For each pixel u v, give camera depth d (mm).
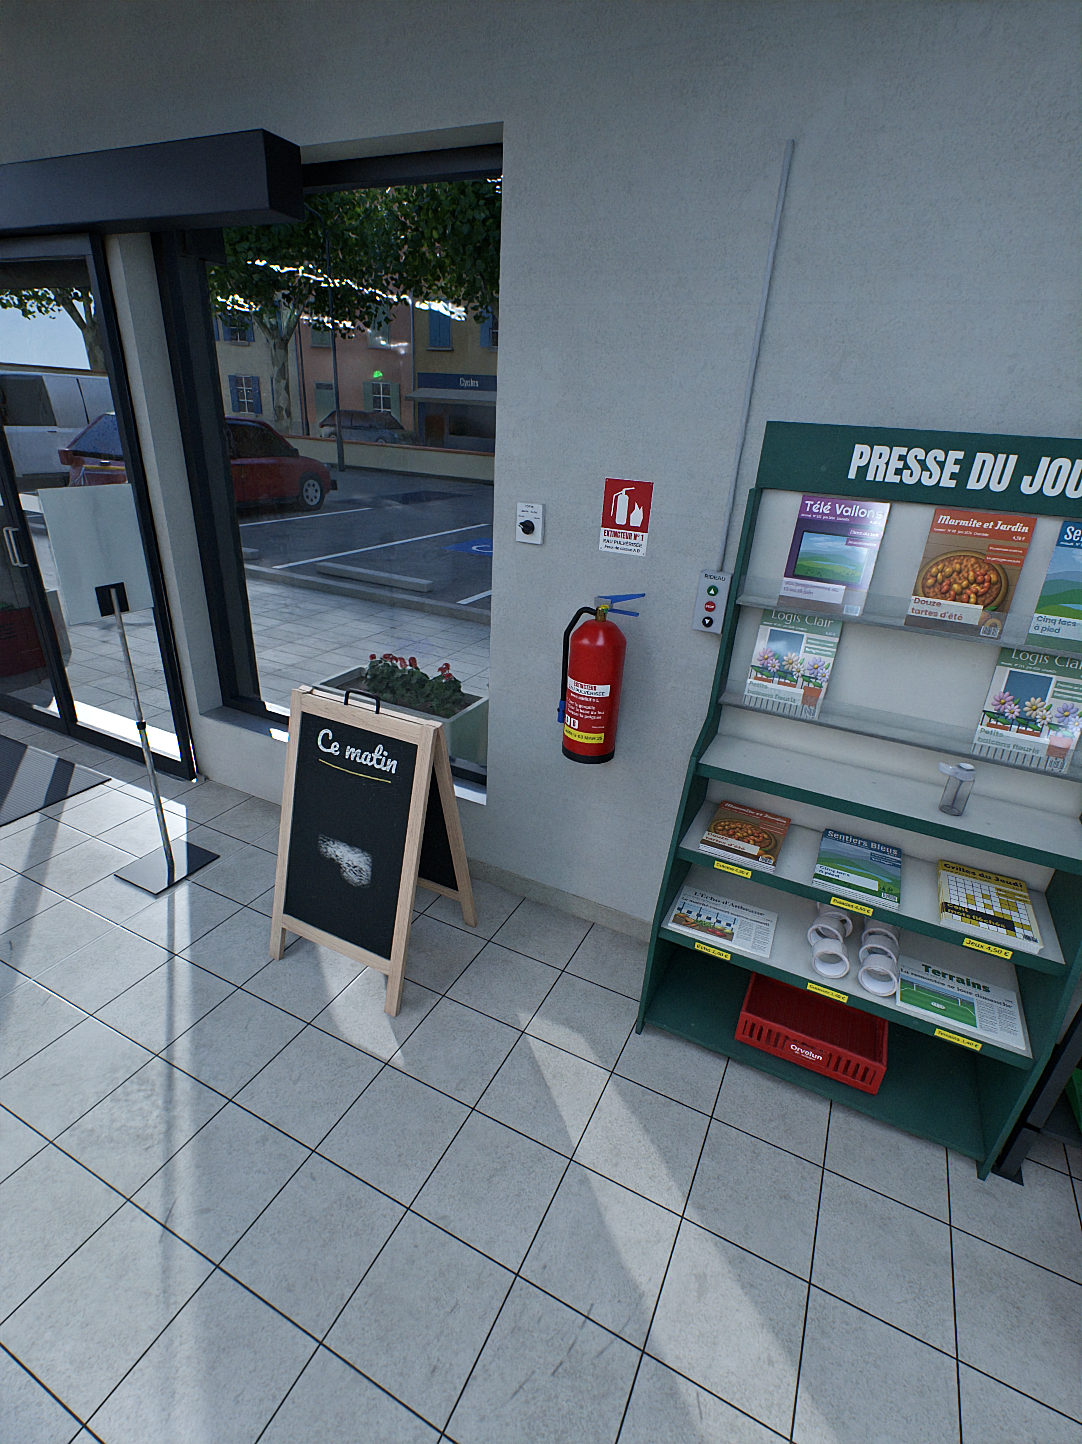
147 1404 1312
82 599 2239
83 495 2166
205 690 3287
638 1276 1556
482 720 3412
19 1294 1459
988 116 1394
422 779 2003
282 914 2318
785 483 1766
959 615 1656
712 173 1632
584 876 2588
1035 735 1684
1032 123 1370
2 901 2554
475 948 2473
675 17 1558
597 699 2056
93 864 2782
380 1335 1430
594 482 2027
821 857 1910
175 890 2666
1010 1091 1738
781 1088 2020
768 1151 1842
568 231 1816
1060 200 1392
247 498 10609
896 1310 1524
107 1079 1923
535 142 1775
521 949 2481
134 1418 1293
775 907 2119
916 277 1535
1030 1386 1415
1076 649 1569
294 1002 2205
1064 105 1343
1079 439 1481
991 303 1495
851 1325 1494
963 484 1600
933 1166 1830
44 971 2262
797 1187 1759
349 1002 2218
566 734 2160
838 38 1451
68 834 2957
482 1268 1552
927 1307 1533
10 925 2444
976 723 1786
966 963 1941
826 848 1953
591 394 1940
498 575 2285
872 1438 1328
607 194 1745
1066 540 1555
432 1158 1773
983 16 1348
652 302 1788
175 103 2188
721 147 1606
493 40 1734
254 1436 1280
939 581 1666
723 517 1902
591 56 1655
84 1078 1921
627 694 2231
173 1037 2060
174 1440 1269
